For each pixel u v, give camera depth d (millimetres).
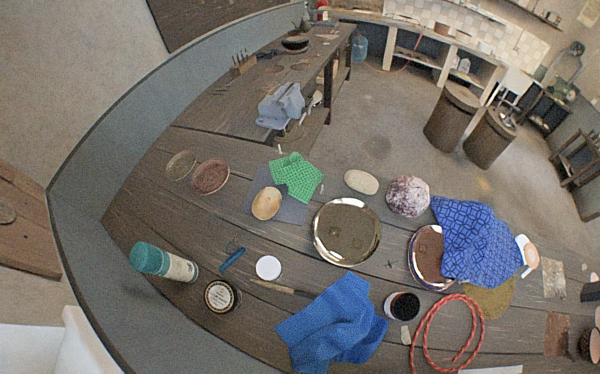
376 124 1869
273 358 331
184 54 742
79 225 373
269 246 483
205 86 982
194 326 360
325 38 1333
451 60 1852
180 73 779
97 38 324
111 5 296
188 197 585
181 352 224
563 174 1185
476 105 1103
